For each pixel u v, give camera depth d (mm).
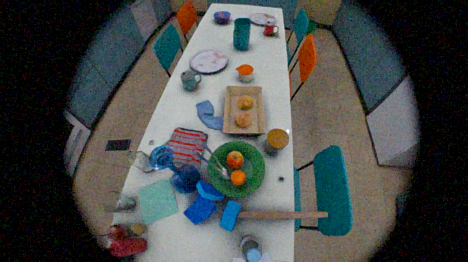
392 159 1363
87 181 1350
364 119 1792
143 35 2202
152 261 523
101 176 1385
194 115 840
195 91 922
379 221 1249
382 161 1432
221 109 864
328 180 684
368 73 1738
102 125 1658
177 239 568
